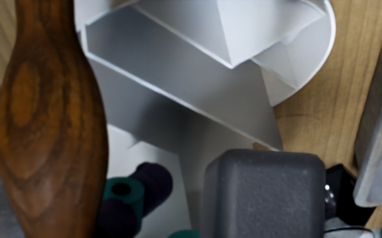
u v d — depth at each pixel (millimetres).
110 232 209
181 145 315
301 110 457
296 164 113
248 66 381
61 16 182
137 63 283
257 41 311
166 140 306
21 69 165
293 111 455
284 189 112
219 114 325
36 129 155
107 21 278
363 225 598
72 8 189
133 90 302
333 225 561
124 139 296
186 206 296
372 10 386
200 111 312
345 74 434
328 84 439
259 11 317
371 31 402
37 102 159
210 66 340
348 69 430
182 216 296
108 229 211
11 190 153
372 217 667
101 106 170
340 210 549
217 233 109
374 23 397
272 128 370
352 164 551
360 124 487
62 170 153
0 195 2375
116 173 323
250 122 350
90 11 264
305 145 501
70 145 156
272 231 110
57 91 162
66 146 155
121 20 288
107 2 263
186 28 291
